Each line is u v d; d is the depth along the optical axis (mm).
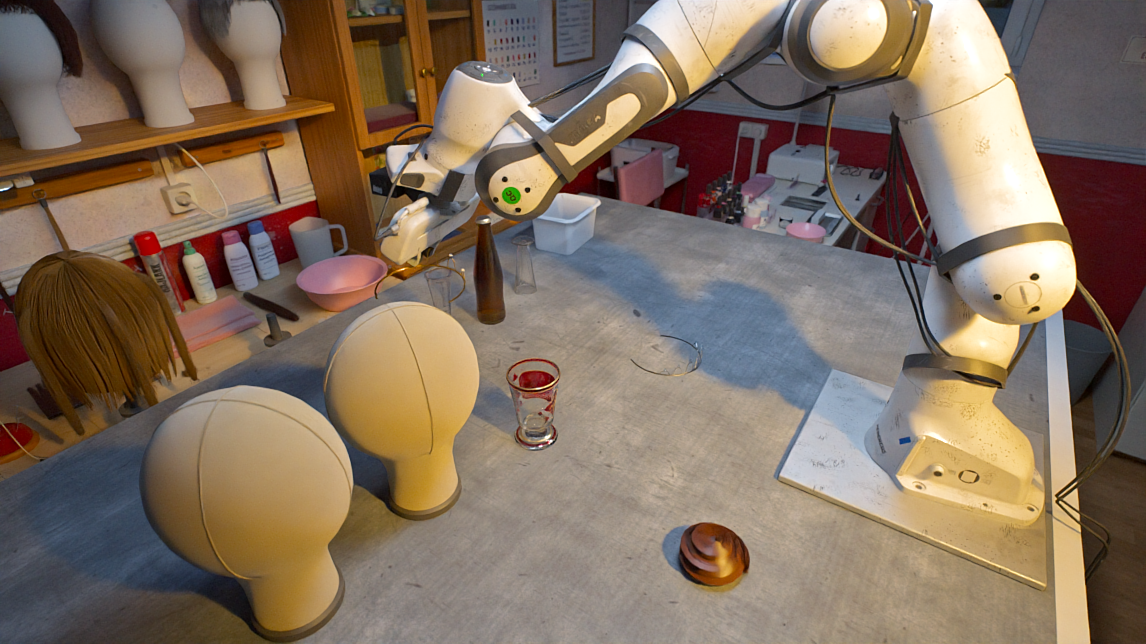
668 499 810
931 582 697
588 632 648
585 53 2830
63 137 1197
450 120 739
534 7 2452
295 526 534
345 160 1697
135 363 992
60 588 699
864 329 1187
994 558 711
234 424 512
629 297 1311
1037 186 610
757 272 1415
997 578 701
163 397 1269
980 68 586
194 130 1321
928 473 799
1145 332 2116
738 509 794
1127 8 2017
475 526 773
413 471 740
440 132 755
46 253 1377
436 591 692
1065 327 2431
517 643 638
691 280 1381
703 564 685
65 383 988
